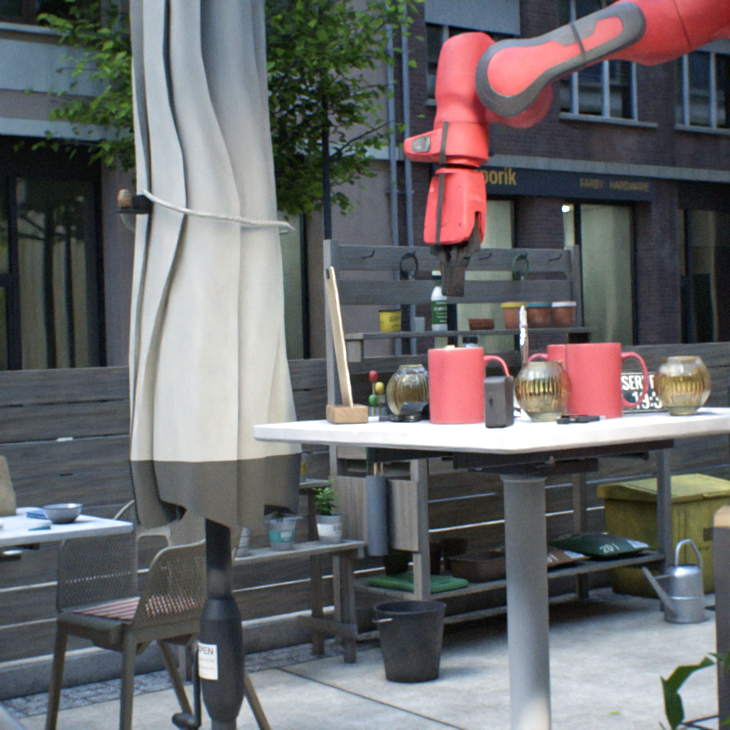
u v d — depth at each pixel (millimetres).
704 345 8528
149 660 6218
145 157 2732
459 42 2325
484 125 2330
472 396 2143
